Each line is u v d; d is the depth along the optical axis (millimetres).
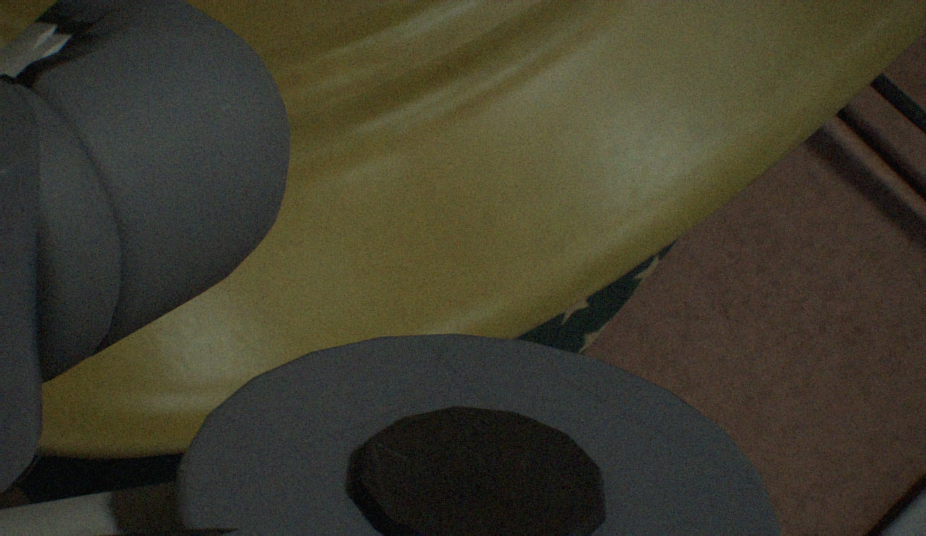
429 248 424
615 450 62
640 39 448
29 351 105
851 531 580
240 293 394
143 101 110
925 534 559
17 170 99
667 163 444
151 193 109
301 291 404
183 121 112
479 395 64
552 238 434
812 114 448
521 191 436
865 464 579
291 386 64
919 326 573
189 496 59
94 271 106
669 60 448
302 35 409
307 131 414
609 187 441
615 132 444
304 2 412
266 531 57
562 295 433
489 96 439
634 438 63
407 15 426
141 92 110
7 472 106
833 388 585
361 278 413
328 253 412
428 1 427
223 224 115
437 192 429
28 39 116
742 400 599
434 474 60
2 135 101
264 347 391
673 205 443
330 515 58
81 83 109
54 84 108
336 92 415
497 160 436
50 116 106
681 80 447
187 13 117
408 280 418
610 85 446
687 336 609
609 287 571
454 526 58
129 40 113
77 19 116
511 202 435
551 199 437
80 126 107
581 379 66
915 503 561
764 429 595
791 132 448
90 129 107
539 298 430
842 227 587
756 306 599
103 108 108
